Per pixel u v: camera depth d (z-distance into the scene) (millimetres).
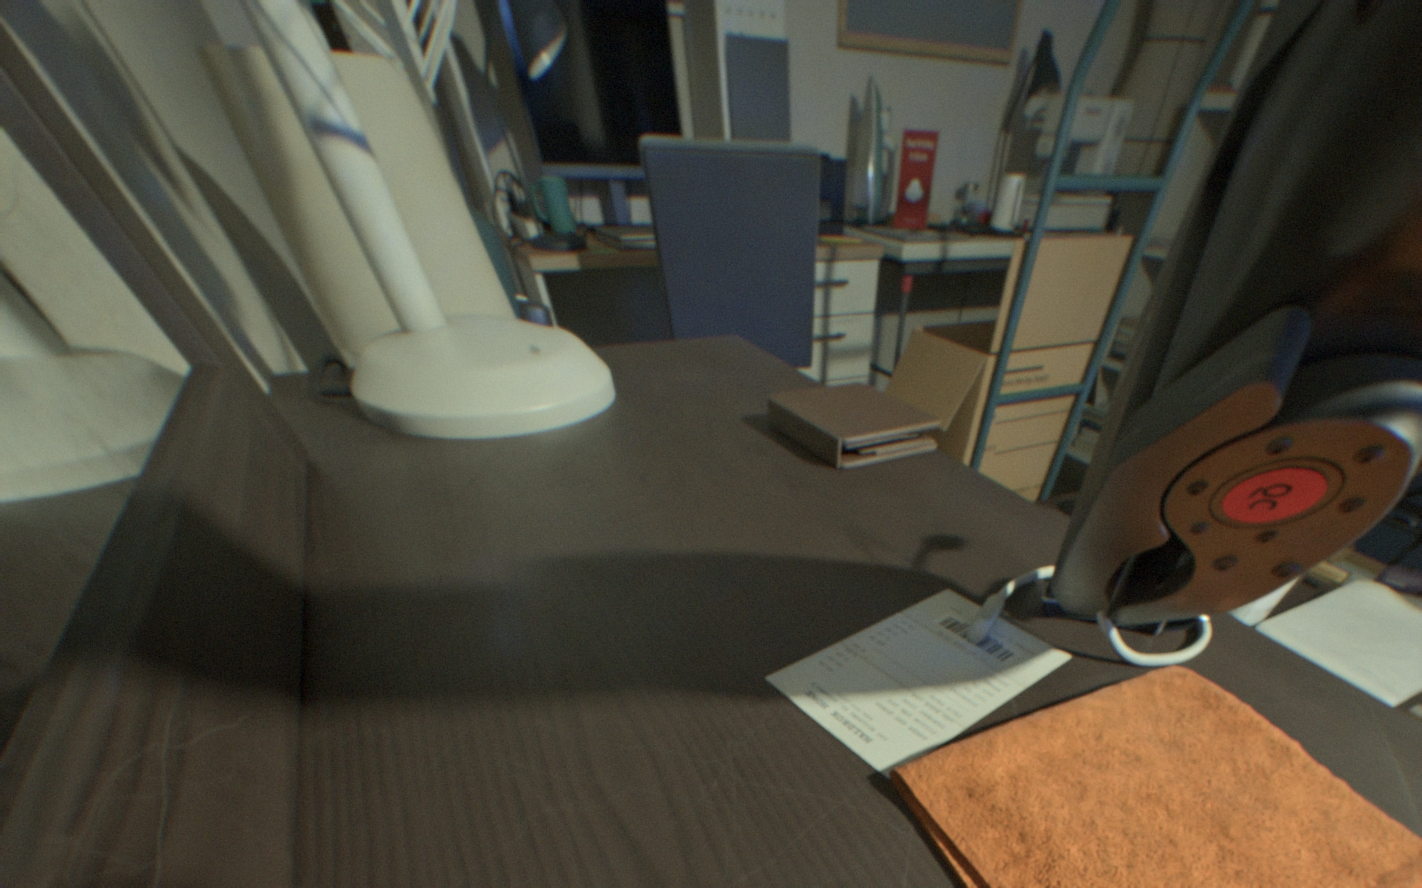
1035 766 160
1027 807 150
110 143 349
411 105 442
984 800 153
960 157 1900
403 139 440
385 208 293
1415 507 1698
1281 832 148
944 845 150
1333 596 915
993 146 1921
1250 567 127
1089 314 1110
